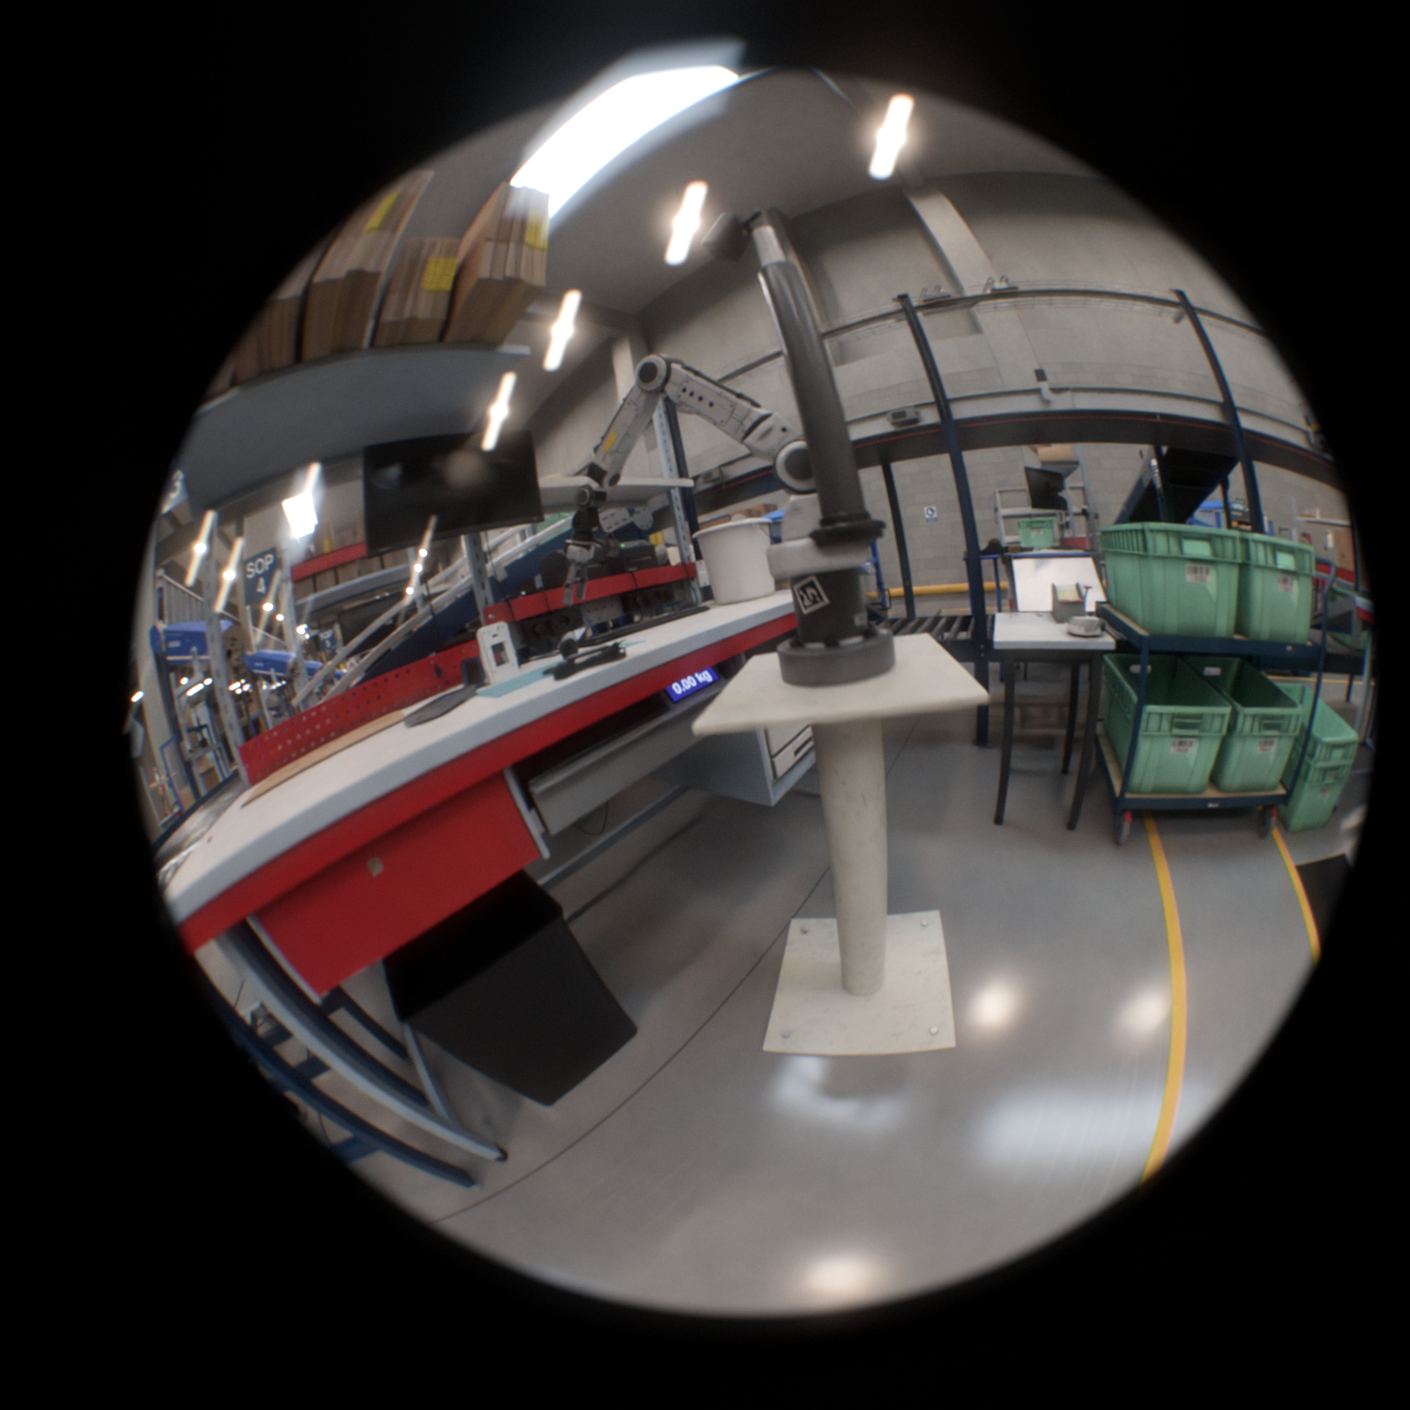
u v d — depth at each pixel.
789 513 0.477
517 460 0.880
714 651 0.804
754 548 1.303
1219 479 0.950
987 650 1.607
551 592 1.220
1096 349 2.880
